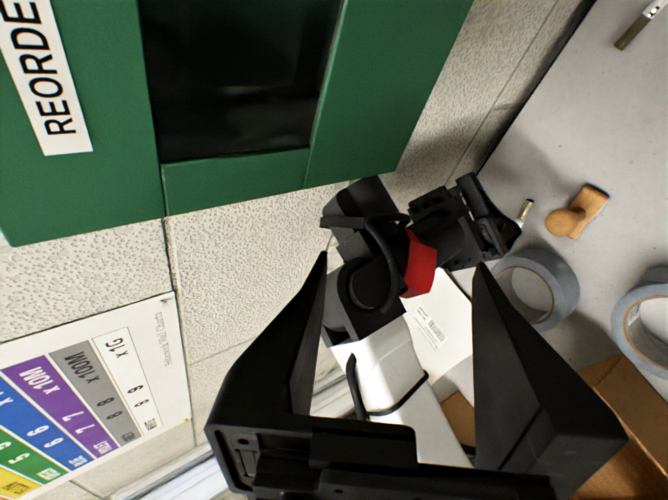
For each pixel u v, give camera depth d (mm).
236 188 168
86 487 685
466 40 347
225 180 161
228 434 101
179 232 327
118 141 122
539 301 518
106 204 137
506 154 499
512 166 496
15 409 382
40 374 362
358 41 145
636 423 387
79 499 714
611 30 372
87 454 569
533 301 526
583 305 470
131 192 139
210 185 158
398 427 98
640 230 398
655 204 381
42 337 326
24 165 112
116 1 95
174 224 316
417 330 729
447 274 648
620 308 396
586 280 458
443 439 305
